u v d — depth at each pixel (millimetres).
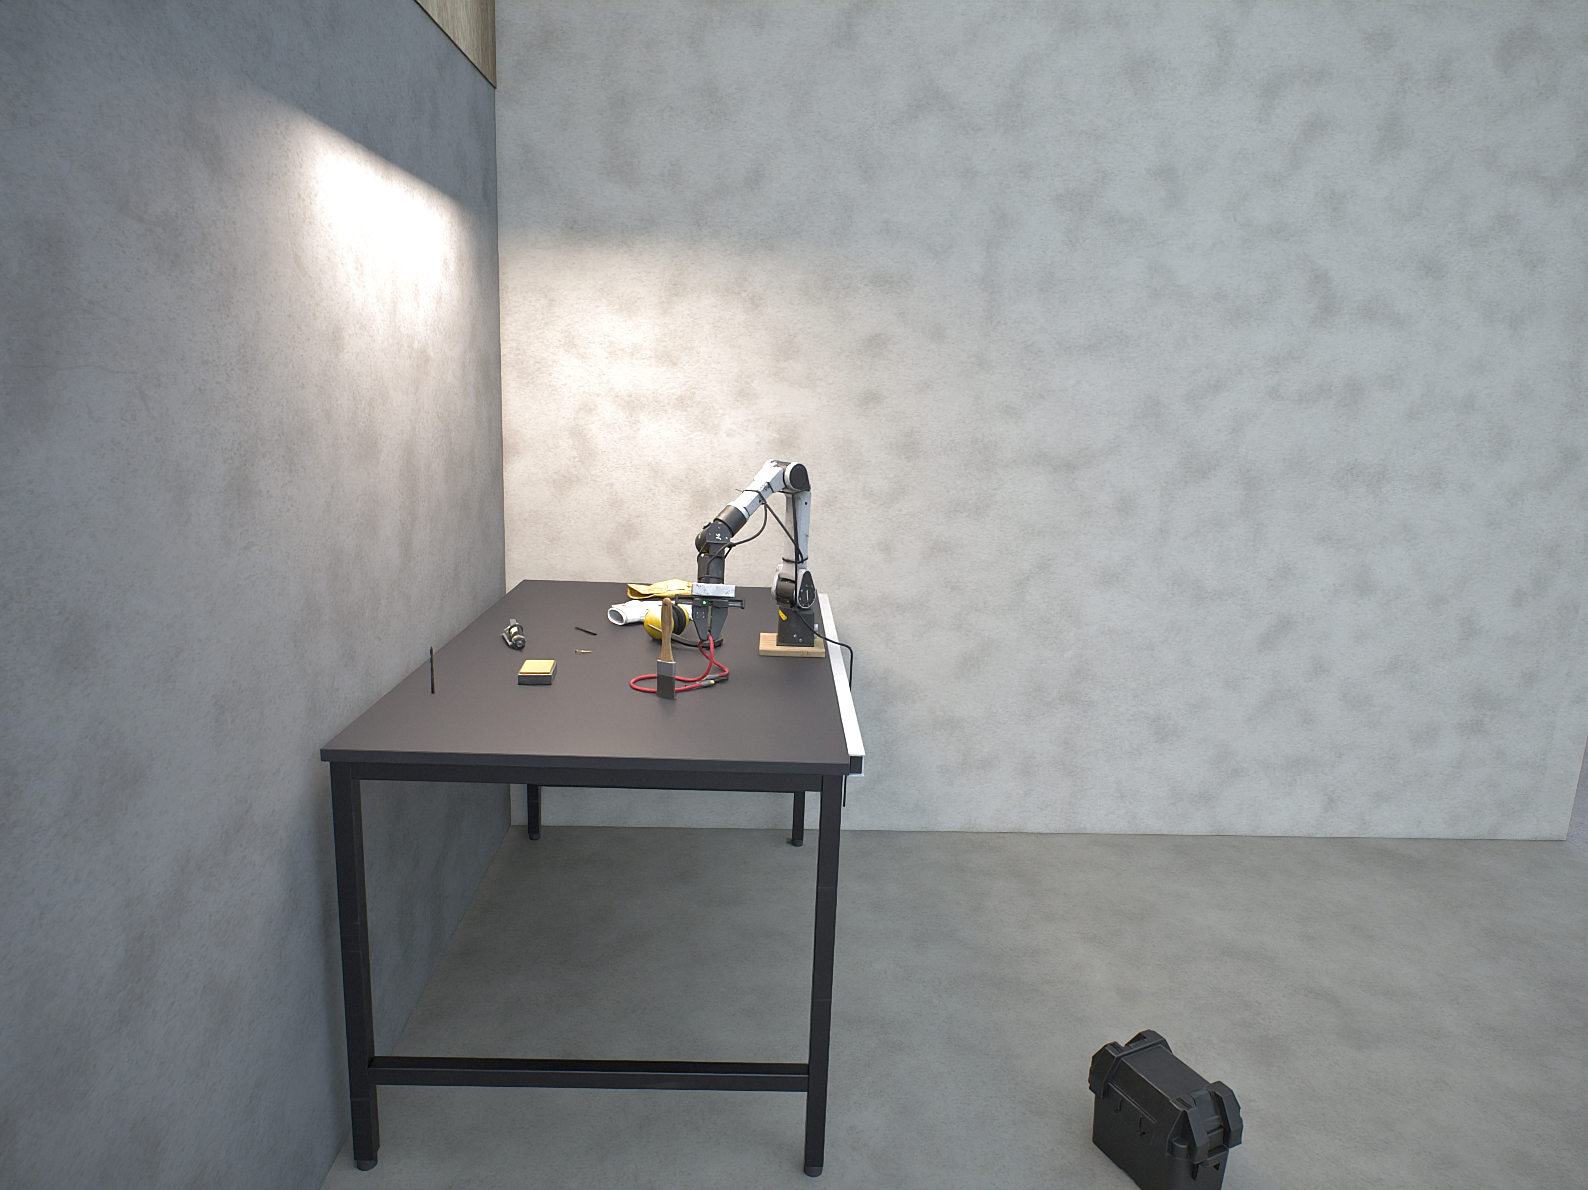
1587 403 3208
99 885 1185
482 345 2810
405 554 2221
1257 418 3167
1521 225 3082
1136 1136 1922
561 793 3315
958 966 2631
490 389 2910
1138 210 3019
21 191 1028
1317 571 3281
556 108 2884
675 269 2991
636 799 3332
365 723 1838
